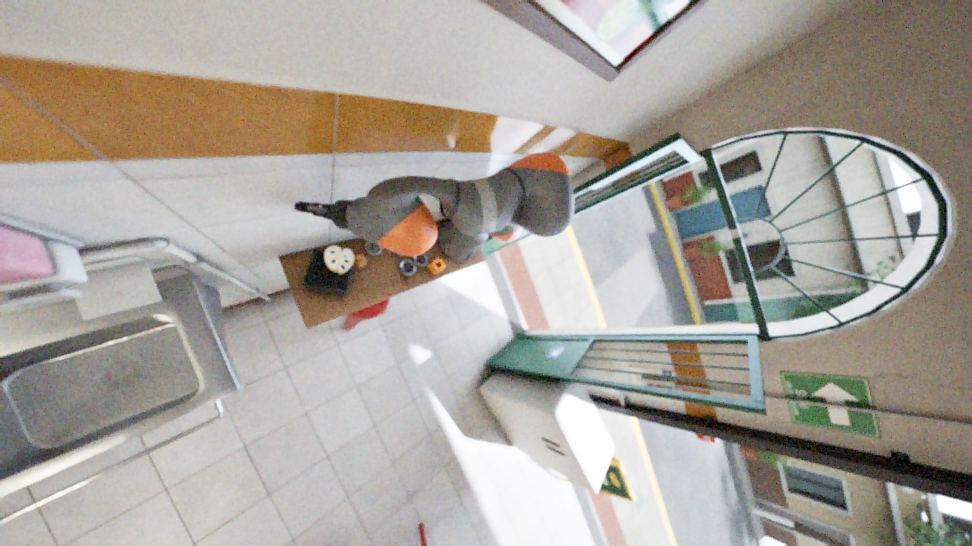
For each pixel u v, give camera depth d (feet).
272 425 4.145
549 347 6.312
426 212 1.611
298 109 1.069
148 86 0.733
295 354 4.583
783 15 1.722
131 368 2.018
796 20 1.855
